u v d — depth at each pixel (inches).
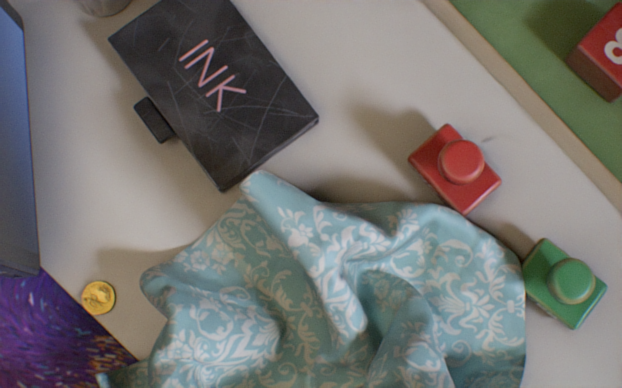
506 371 22.04
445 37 24.03
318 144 23.65
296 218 20.14
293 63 23.96
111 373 21.93
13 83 22.55
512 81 27.25
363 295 22.09
